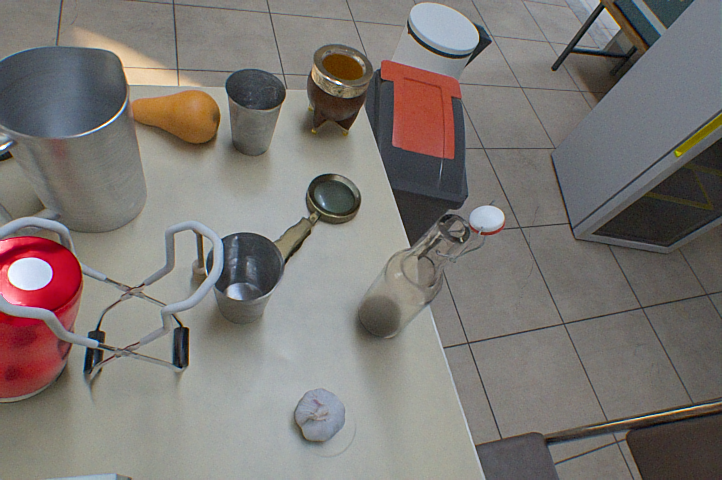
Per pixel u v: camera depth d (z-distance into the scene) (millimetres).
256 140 585
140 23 1724
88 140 383
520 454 800
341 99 598
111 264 489
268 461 435
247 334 492
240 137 582
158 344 461
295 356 495
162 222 531
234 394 458
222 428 439
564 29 2688
